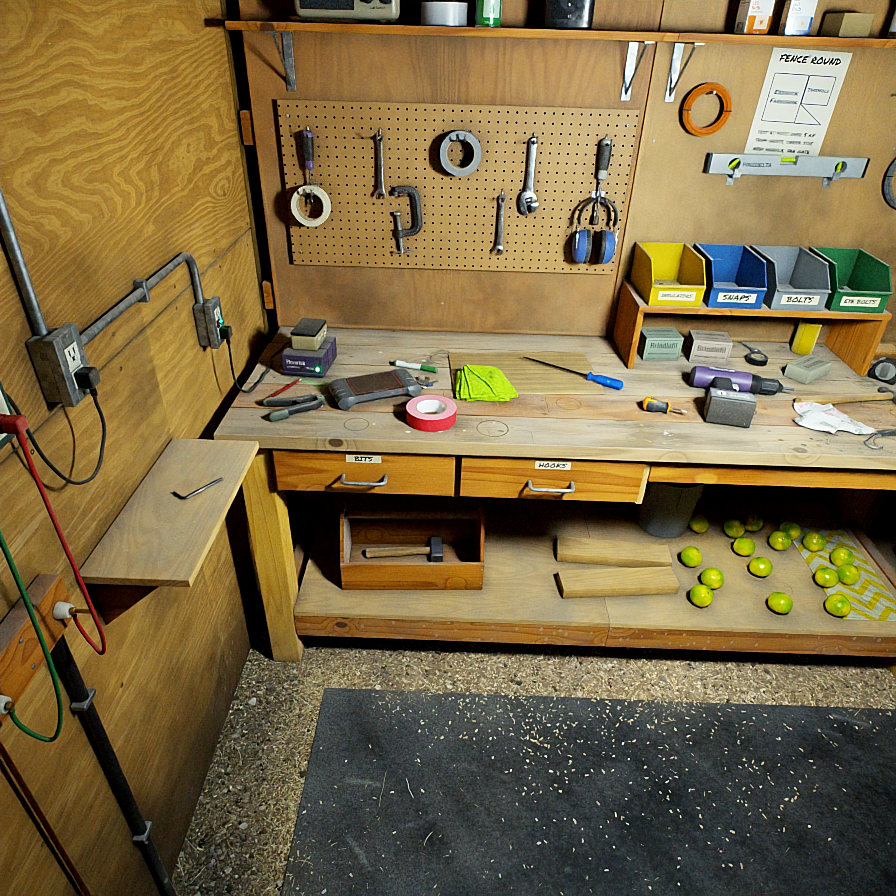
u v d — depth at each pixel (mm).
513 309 2136
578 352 2066
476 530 2200
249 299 2040
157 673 1474
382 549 2197
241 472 1398
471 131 1832
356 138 1850
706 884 1610
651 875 1624
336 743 1903
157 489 1341
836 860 1663
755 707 2036
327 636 2237
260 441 1625
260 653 2167
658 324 2151
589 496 1714
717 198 1932
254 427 1650
